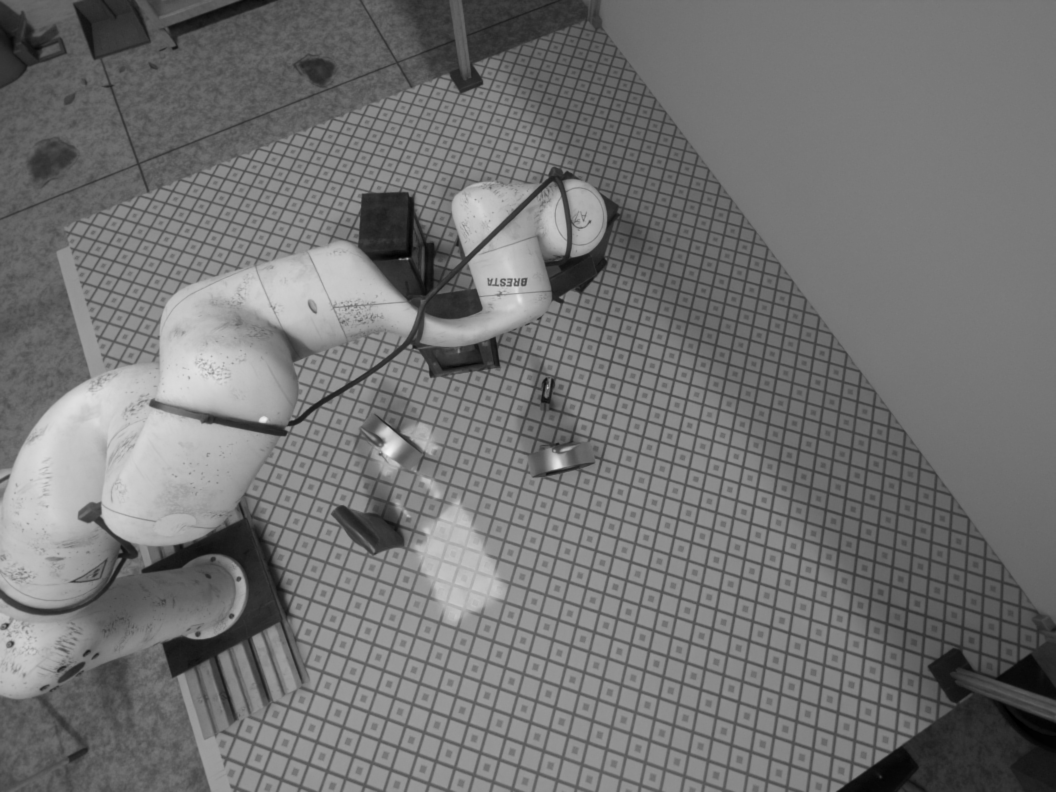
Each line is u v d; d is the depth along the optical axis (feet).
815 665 2.464
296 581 2.556
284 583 2.553
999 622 2.526
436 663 2.453
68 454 1.219
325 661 2.451
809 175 2.600
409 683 2.427
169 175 6.272
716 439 2.787
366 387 2.857
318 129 3.379
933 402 2.545
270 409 1.078
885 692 2.431
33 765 4.442
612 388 2.868
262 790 2.294
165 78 6.725
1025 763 4.442
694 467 2.741
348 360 2.903
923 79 1.906
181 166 6.312
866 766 2.341
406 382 2.868
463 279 3.061
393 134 3.372
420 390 2.855
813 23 2.199
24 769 4.432
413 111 3.429
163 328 1.085
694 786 2.313
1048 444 2.109
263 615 2.370
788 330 2.981
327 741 2.353
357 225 3.165
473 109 3.438
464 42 3.204
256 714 2.382
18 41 6.548
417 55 6.871
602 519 2.658
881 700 2.421
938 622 2.524
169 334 1.046
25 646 1.415
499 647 2.476
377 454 2.747
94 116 6.533
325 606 2.523
